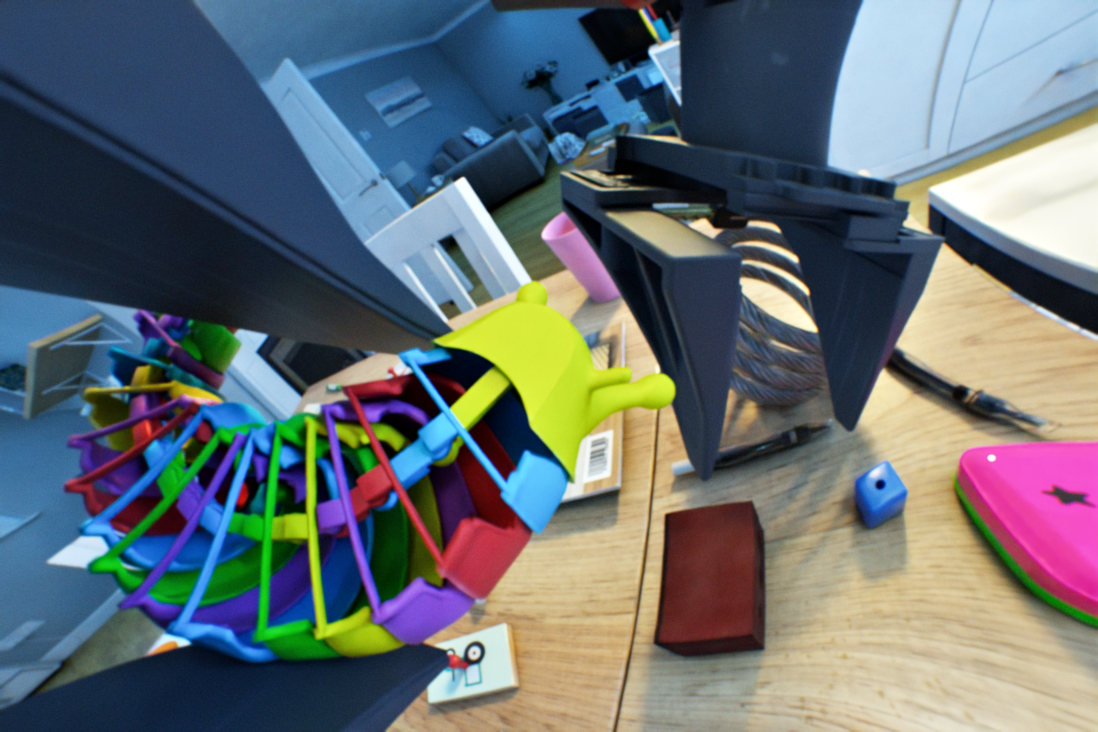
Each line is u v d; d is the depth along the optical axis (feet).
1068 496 0.471
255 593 0.204
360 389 0.174
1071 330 0.663
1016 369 0.659
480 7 15.203
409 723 0.859
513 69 17.457
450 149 13.535
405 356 0.178
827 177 0.362
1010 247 0.826
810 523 0.744
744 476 0.915
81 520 10.233
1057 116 3.869
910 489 0.643
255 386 7.525
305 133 7.593
